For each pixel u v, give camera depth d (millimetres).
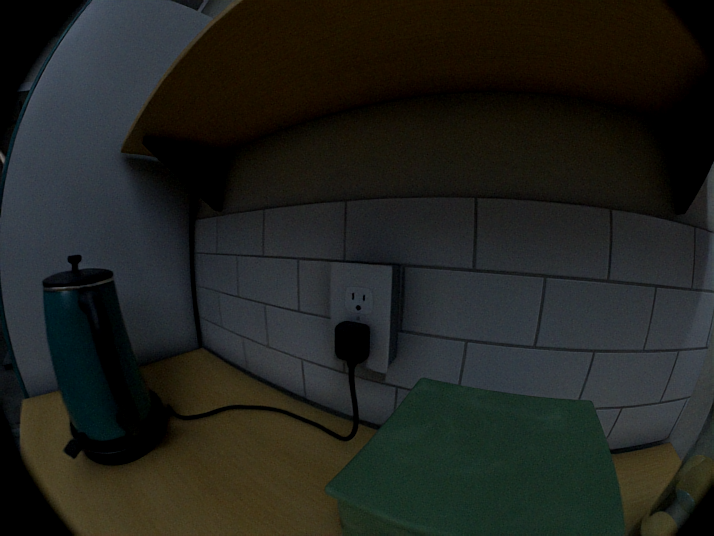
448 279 253
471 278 243
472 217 236
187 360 417
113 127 237
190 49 118
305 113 294
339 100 265
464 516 66
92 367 129
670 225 131
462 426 131
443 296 257
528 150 210
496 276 232
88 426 102
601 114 161
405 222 267
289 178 343
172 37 258
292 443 258
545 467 83
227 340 442
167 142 289
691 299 116
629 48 58
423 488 86
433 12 113
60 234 179
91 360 130
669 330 136
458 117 237
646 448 126
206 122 270
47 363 130
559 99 182
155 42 227
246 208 391
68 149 153
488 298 237
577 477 67
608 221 173
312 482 199
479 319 242
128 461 126
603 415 177
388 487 88
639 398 153
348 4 109
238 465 200
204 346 518
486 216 230
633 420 153
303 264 331
